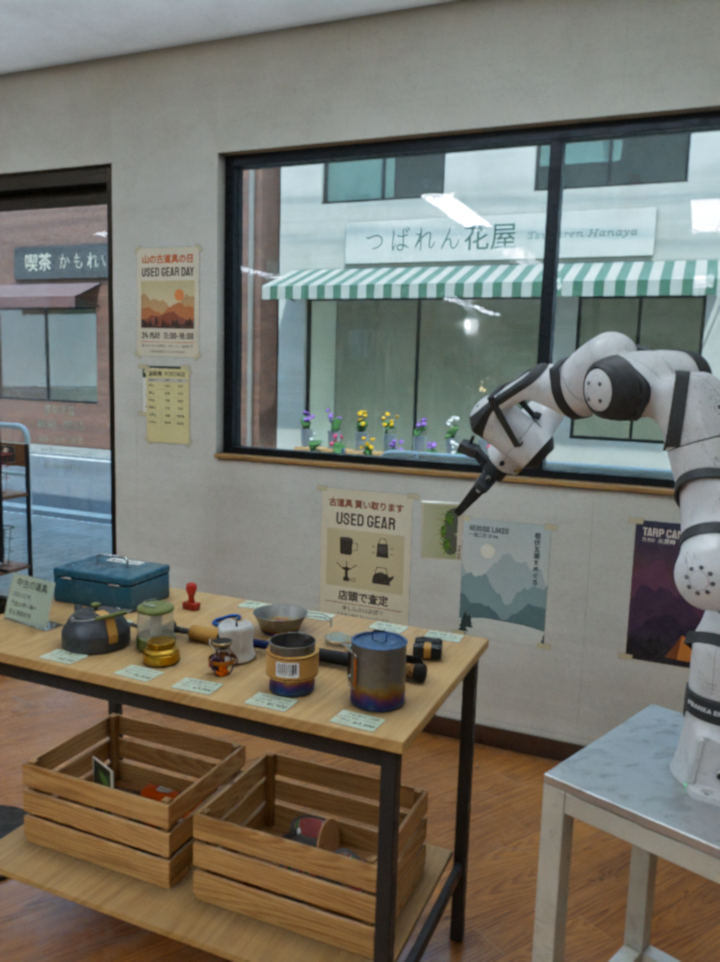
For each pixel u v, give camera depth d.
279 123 2.813
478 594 2.720
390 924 1.294
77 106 3.151
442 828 2.247
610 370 1.220
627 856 2.141
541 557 2.618
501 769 2.598
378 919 1.299
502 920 1.873
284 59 2.777
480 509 2.684
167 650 1.506
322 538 2.936
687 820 1.085
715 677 1.146
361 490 2.851
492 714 2.752
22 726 2.798
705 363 1.271
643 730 1.362
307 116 2.767
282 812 1.836
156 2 2.596
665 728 1.372
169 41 2.904
